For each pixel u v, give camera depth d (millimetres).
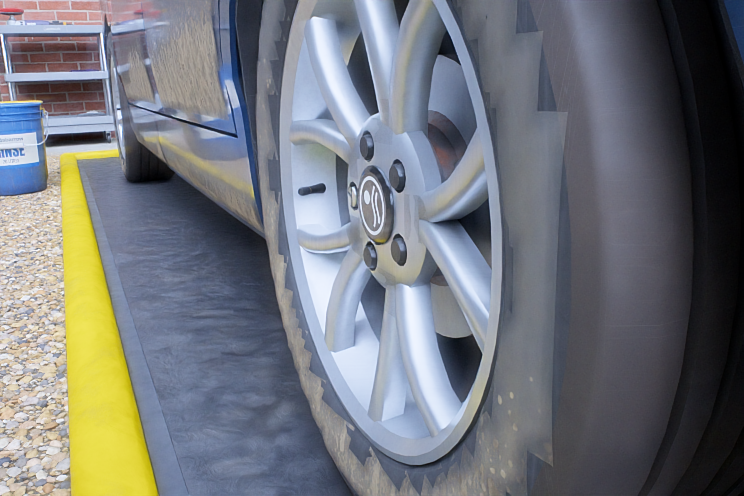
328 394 750
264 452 833
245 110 951
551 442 378
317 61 686
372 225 630
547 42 339
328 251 750
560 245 348
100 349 1067
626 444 360
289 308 837
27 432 918
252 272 1596
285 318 848
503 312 412
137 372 1065
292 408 941
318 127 721
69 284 1436
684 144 329
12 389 1046
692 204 341
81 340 1112
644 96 322
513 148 373
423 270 583
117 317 1315
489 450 436
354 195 670
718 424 388
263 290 1463
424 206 541
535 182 358
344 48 721
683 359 360
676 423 371
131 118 2599
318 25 685
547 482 390
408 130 574
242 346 1164
